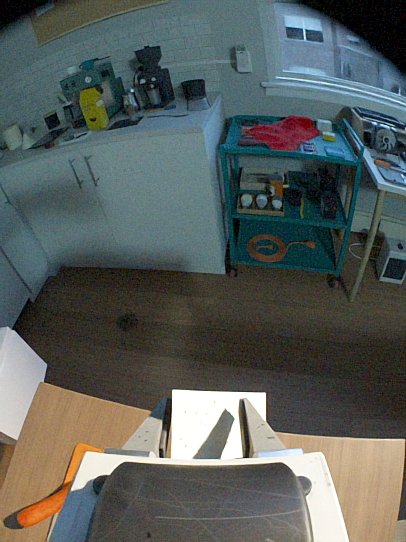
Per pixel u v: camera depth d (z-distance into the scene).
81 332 1.715
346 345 1.340
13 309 1.701
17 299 1.728
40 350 1.702
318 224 1.250
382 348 1.275
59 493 0.330
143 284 1.830
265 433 0.106
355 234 1.749
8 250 1.584
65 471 0.370
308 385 1.279
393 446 0.293
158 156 1.159
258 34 0.953
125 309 1.746
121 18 0.993
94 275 1.970
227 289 1.684
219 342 1.506
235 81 1.239
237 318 1.564
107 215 1.510
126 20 1.004
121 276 1.909
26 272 1.767
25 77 1.348
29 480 0.367
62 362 1.621
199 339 1.539
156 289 1.786
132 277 1.883
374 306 1.420
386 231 1.595
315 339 1.400
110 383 1.492
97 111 1.133
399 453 0.284
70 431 0.405
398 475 0.267
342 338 1.366
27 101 1.521
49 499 0.326
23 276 1.745
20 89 1.431
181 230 1.476
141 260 1.736
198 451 0.122
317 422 1.172
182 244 1.553
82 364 1.588
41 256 1.887
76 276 2.005
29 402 1.037
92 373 1.544
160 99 1.229
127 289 1.833
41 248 1.874
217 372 1.417
